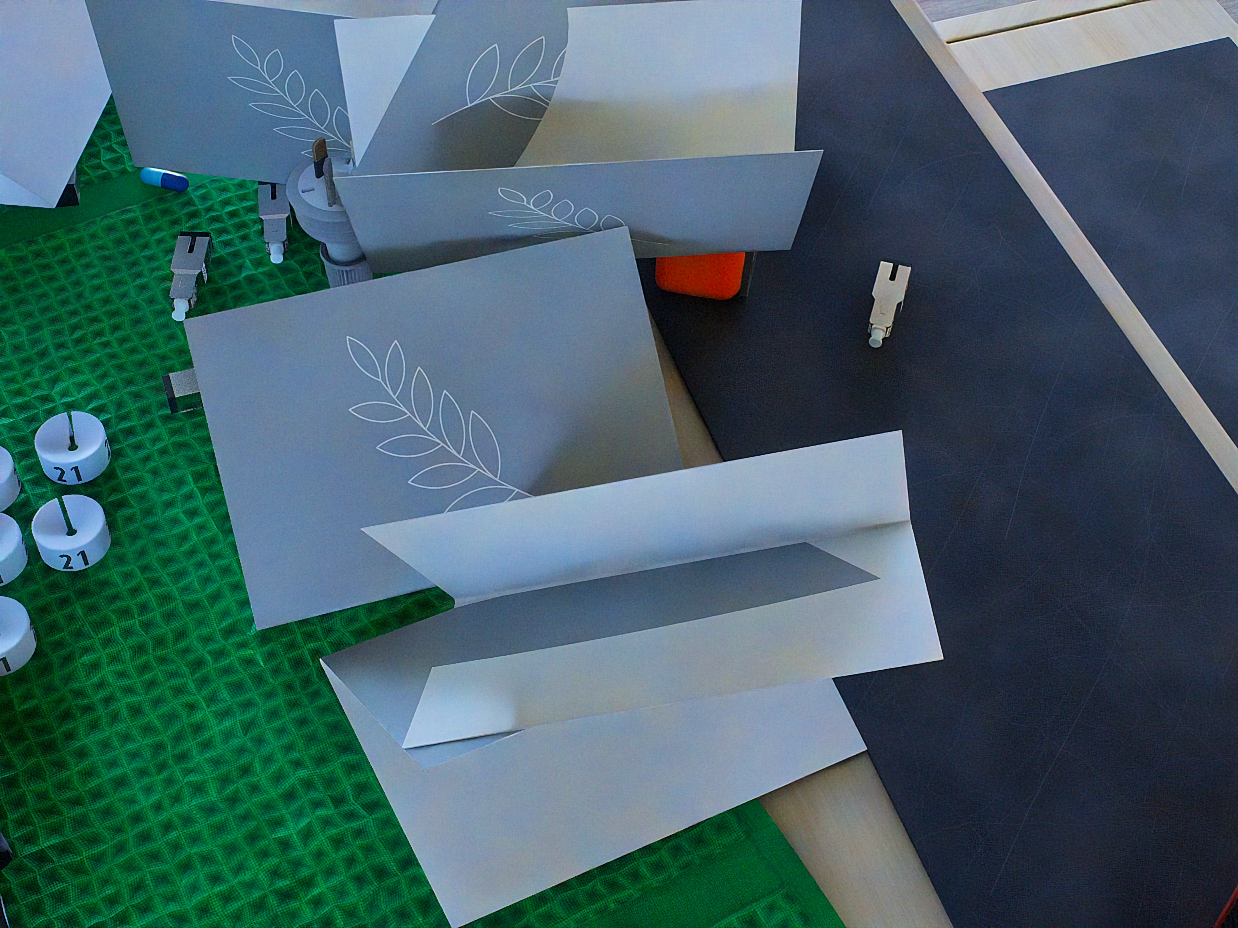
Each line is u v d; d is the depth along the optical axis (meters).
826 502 0.601
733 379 0.732
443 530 0.568
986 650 0.654
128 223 0.780
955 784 0.621
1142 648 0.656
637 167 0.619
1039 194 0.806
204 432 0.709
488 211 0.653
